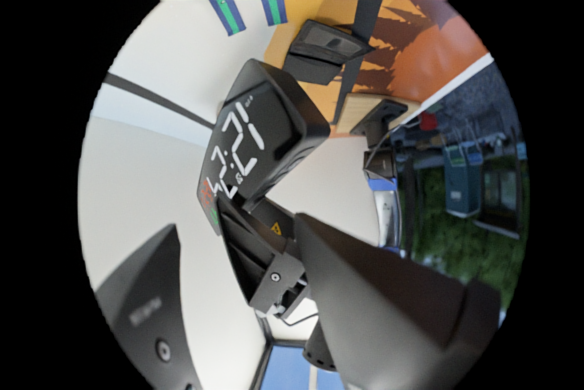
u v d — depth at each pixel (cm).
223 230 11.0
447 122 157.9
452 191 285.8
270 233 11.0
